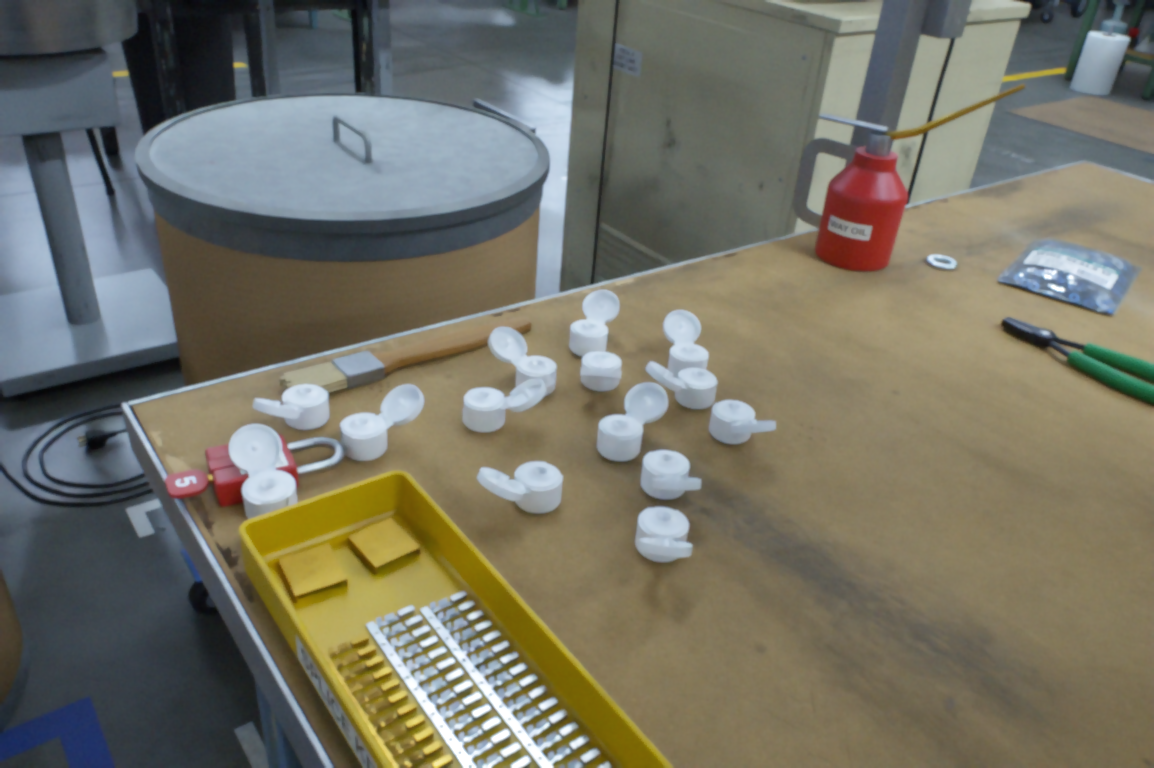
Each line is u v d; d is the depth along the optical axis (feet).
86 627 4.646
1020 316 2.689
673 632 1.537
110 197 9.399
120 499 5.464
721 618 1.572
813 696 1.444
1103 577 1.736
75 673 4.404
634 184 6.679
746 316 2.557
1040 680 1.507
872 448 2.047
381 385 2.117
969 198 3.566
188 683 4.403
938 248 3.098
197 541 1.641
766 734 1.377
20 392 6.153
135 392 6.453
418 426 1.989
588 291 2.613
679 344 2.262
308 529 1.628
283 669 1.413
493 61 15.708
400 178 3.810
